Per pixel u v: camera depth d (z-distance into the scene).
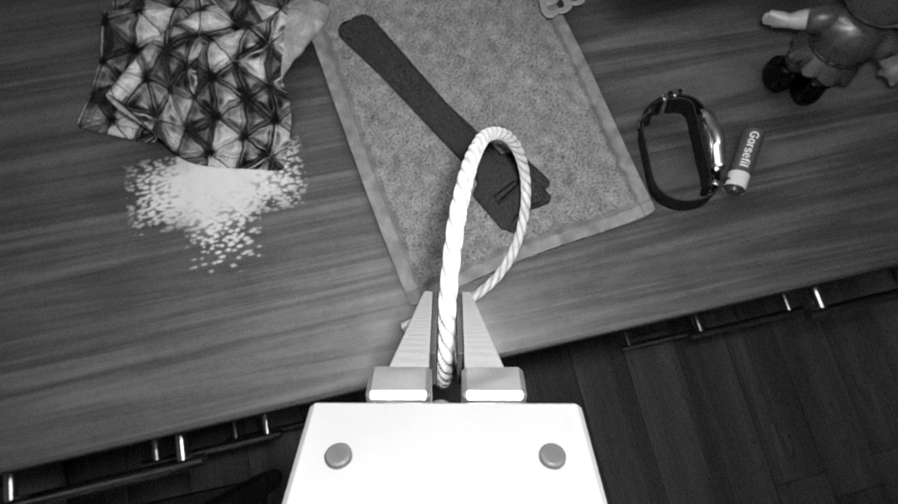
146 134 0.336
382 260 0.325
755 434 1.153
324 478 0.108
